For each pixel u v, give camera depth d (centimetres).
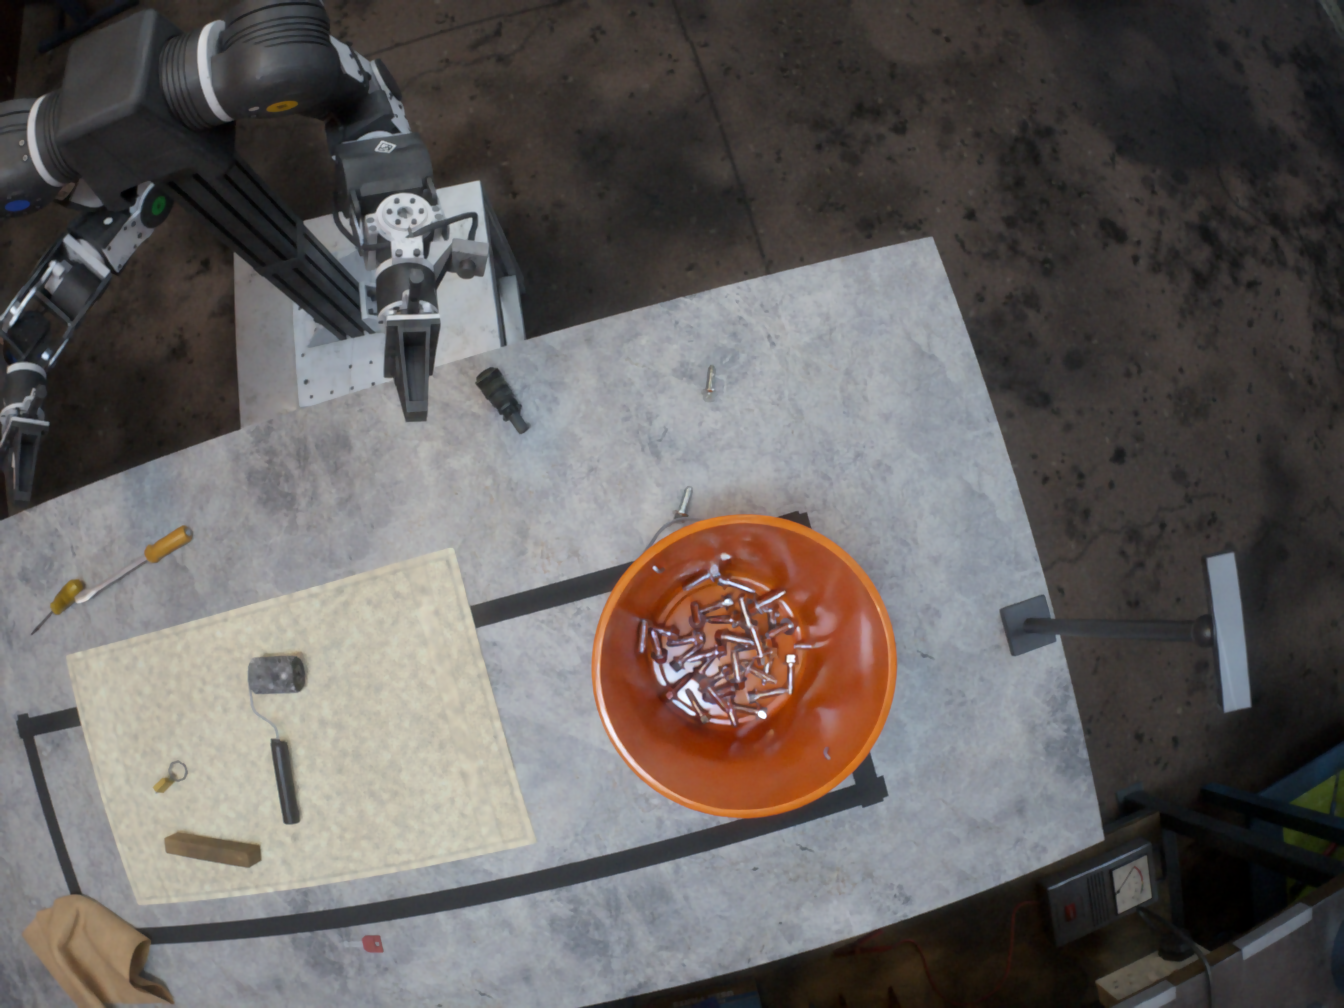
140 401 181.7
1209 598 59.3
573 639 102.2
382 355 133.2
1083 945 149.9
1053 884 146.5
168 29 62.1
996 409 181.6
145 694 100.4
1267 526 178.4
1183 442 180.9
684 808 99.7
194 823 98.4
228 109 65.0
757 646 97.6
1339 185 190.7
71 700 100.6
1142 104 192.0
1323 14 199.1
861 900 98.2
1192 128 191.5
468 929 97.6
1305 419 181.8
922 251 108.3
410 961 96.9
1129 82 192.8
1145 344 183.7
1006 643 102.1
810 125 189.7
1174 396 182.2
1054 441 180.8
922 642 102.2
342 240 136.8
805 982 149.7
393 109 83.3
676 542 76.6
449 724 100.5
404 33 193.3
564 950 97.4
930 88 191.4
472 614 102.5
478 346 134.4
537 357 106.4
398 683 101.0
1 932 95.4
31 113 60.8
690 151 188.7
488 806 99.2
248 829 98.5
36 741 99.7
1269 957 81.2
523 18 193.6
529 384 106.0
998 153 189.3
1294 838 150.0
